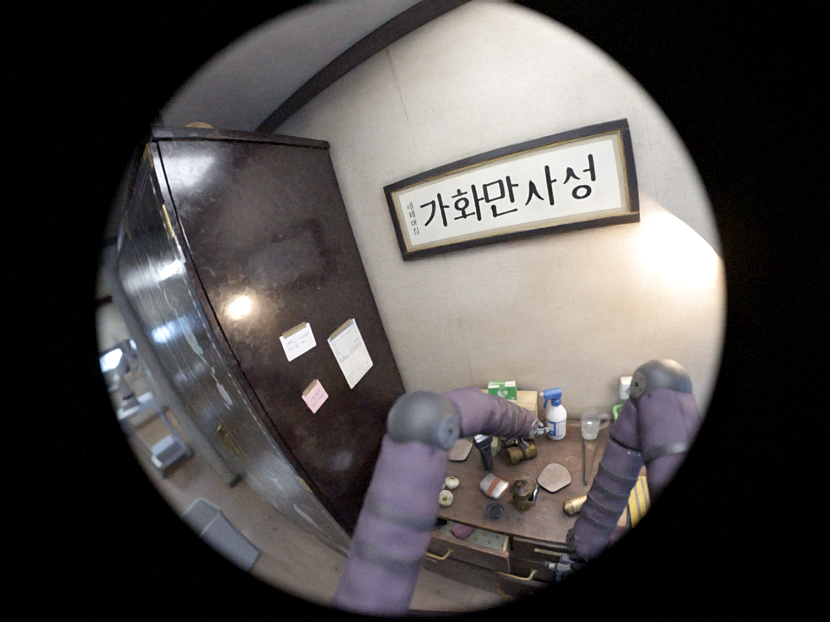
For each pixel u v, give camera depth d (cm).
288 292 69.7
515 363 87.8
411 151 75.5
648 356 64.8
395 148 77.3
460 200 73.9
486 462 74.6
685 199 46.8
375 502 25.5
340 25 54.0
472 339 92.1
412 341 105.3
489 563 55.5
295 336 70.3
